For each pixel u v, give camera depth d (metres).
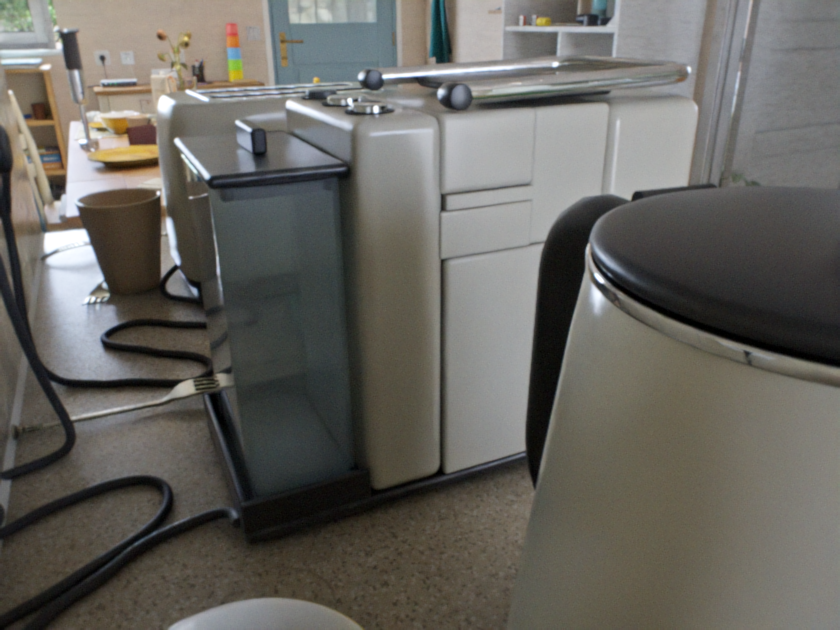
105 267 0.714
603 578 0.161
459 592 0.345
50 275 0.785
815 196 0.181
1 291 0.412
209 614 0.266
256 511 0.362
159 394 0.532
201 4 4.267
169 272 0.717
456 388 0.389
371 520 0.396
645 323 0.143
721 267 0.138
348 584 0.351
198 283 0.675
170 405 0.516
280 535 0.385
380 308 0.349
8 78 3.965
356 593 0.345
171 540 0.382
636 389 0.147
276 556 0.370
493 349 0.391
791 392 0.123
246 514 0.360
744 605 0.136
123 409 0.498
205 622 0.265
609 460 0.156
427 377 0.378
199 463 0.448
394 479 0.394
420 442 0.392
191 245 0.661
